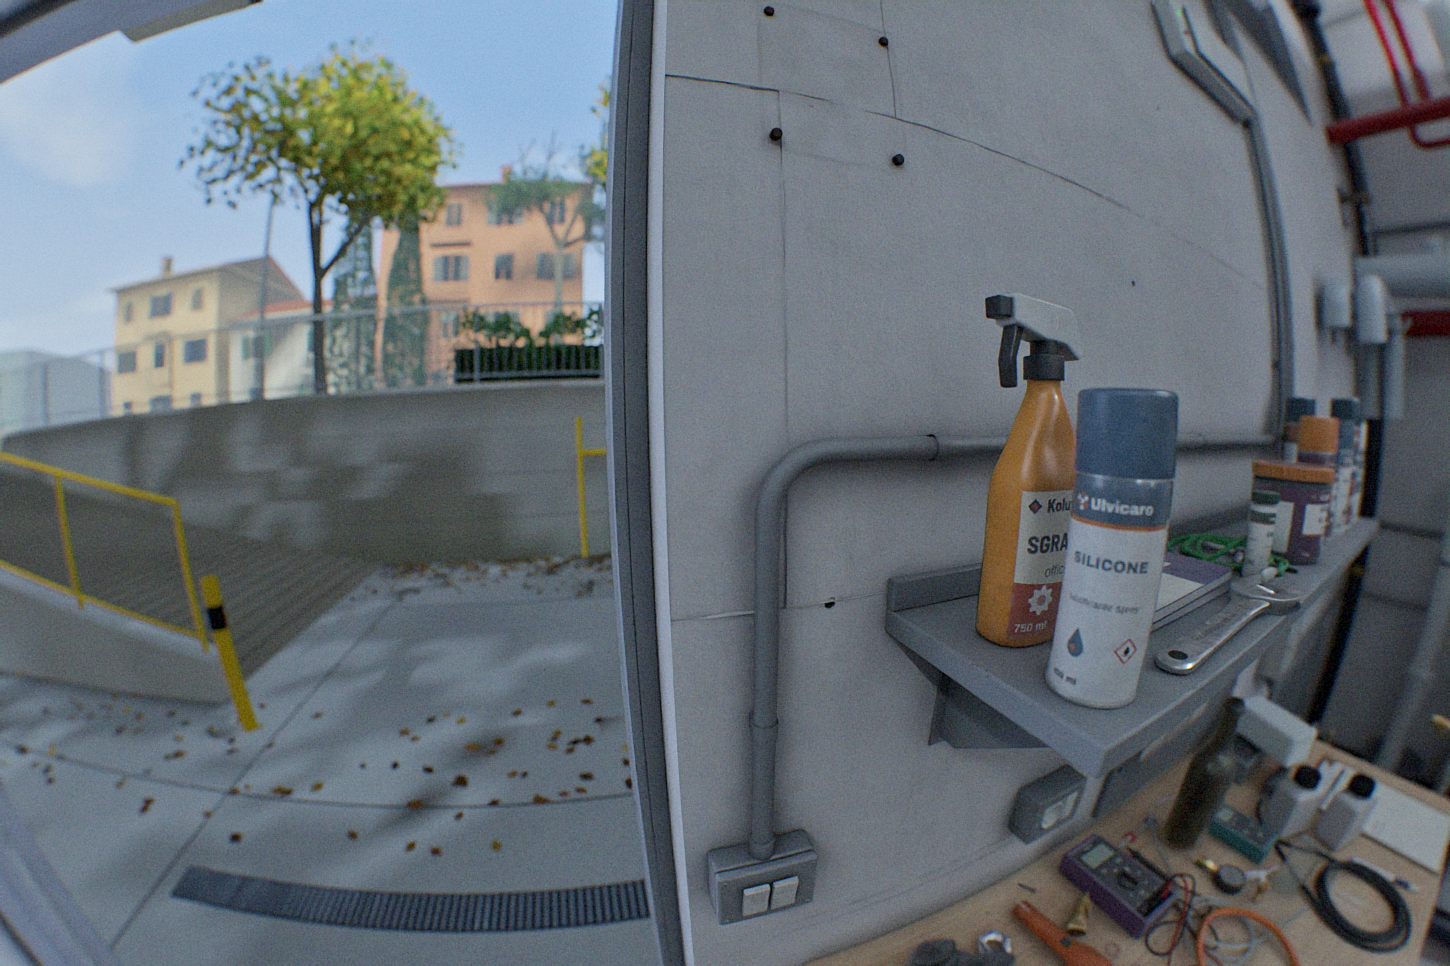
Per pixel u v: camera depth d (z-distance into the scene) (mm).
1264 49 765
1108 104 465
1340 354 892
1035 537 321
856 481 412
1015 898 535
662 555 405
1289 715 591
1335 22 749
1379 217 913
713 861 403
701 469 376
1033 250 442
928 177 399
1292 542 405
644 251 439
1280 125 688
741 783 419
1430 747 692
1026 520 322
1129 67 477
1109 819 639
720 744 408
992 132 415
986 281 428
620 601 481
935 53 388
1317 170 805
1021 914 488
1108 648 240
